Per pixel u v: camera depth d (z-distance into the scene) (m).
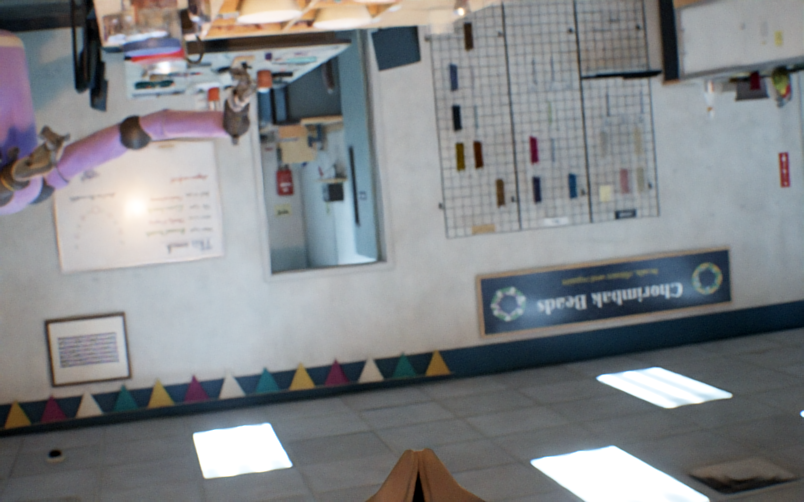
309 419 7.846
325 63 6.614
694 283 9.228
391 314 8.629
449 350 8.762
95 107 6.309
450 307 8.741
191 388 8.268
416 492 0.202
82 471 6.876
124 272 8.118
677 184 9.148
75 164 2.832
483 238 8.769
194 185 8.190
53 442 7.717
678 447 6.299
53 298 8.004
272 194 13.068
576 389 8.040
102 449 7.401
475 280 8.776
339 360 8.554
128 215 8.087
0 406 7.957
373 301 8.588
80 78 4.979
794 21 5.393
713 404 7.197
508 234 8.817
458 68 8.503
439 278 8.704
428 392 8.404
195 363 8.288
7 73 2.657
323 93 9.827
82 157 2.824
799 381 7.571
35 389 8.012
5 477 6.826
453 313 8.750
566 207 8.921
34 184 2.706
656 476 5.823
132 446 7.438
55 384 8.025
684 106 9.119
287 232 13.140
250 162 8.291
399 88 8.528
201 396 8.286
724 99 9.206
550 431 6.933
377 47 5.452
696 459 6.029
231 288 8.318
